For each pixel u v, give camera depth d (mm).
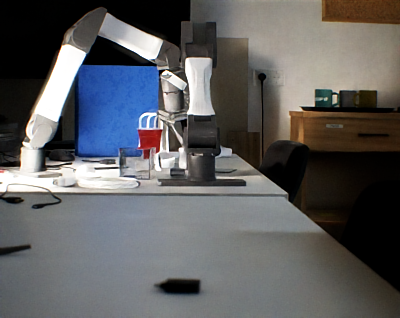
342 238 1017
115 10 2933
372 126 2971
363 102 3078
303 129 2983
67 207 1266
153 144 2103
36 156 1751
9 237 969
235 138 3336
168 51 1879
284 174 1678
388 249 899
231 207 1295
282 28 3353
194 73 1703
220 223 1117
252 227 1083
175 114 1918
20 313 614
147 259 849
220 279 755
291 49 3362
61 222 1104
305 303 661
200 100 1646
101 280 742
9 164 1990
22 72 2973
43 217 1149
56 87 1767
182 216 1184
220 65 3350
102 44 2955
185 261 841
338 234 3416
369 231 959
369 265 929
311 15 3348
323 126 2970
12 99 3348
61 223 1095
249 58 3365
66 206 1279
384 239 917
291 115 3290
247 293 698
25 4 2926
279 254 885
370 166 3389
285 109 3386
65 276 755
